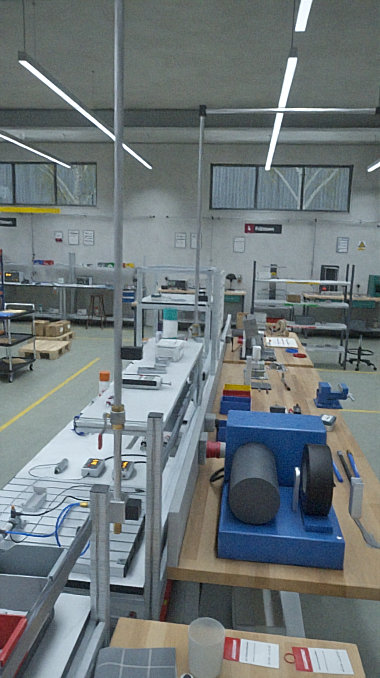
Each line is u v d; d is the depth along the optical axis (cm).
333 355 875.6
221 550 144.4
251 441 169.9
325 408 287.5
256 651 118.1
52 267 1144.0
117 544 153.5
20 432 476.1
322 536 142.1
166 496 166.6
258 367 323.7
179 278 1114.1
